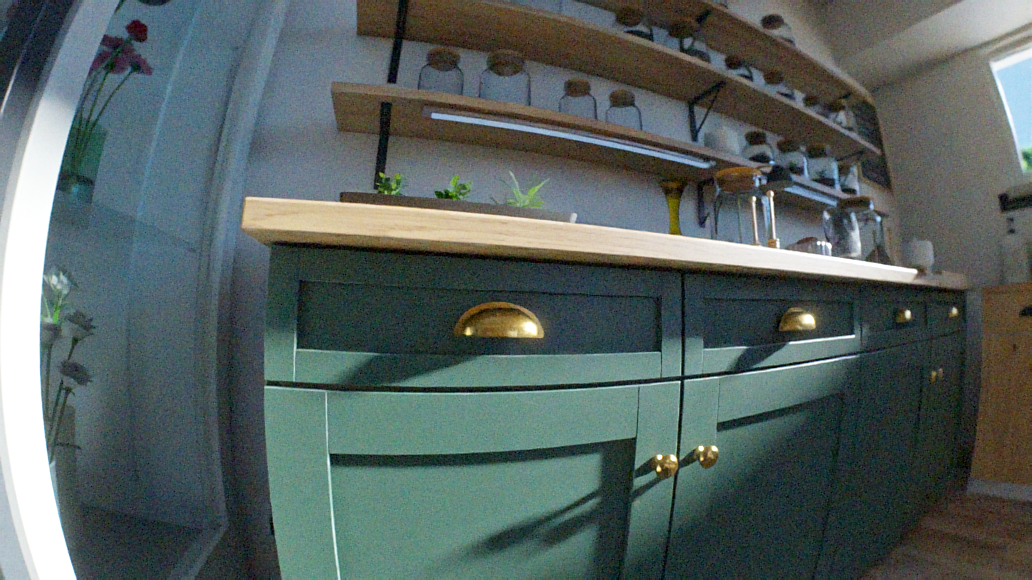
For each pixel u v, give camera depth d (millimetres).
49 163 228
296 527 371
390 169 1001
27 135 193
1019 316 862
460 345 462
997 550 539
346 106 842
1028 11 760
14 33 153
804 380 626
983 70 1181
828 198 1277
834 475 651
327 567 373
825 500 643
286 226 370
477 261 471
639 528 496
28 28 159
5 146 166
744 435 578
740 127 1410
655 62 1116
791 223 1444
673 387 533
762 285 609
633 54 1089
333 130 965
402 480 423
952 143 1457
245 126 787
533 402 472
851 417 675
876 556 713
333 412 404
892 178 1874
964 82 1317
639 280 534
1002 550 523
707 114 1253
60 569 175
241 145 782
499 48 1097
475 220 429
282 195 911
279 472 376
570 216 537
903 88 1726
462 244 424
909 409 798
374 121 923
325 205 384
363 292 437
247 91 781
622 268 528
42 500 185
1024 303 844
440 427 437
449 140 1042
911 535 863
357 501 404
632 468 507
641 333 535
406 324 447
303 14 964
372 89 798
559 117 922
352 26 1006
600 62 1144
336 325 423
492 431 454
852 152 1510
